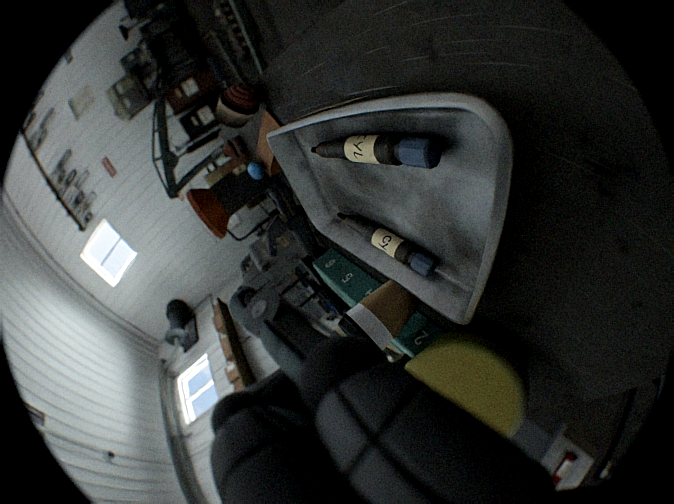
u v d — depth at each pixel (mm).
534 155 56
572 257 62
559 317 84
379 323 207
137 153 2171
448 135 86
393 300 217
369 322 207
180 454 1707
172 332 3200
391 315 210
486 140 70
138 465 1024
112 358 2217
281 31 820
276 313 68
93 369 1550
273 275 638
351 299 357
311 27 79
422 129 96
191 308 4367
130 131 1853
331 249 459
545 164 53
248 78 1677
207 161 1463
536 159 56
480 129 68
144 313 3489
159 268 3445
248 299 87
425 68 66
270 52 1092
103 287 2520
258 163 330
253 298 80
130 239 2749
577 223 52
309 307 3282
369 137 118
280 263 635
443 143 92
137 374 2654
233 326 3532
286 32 812
